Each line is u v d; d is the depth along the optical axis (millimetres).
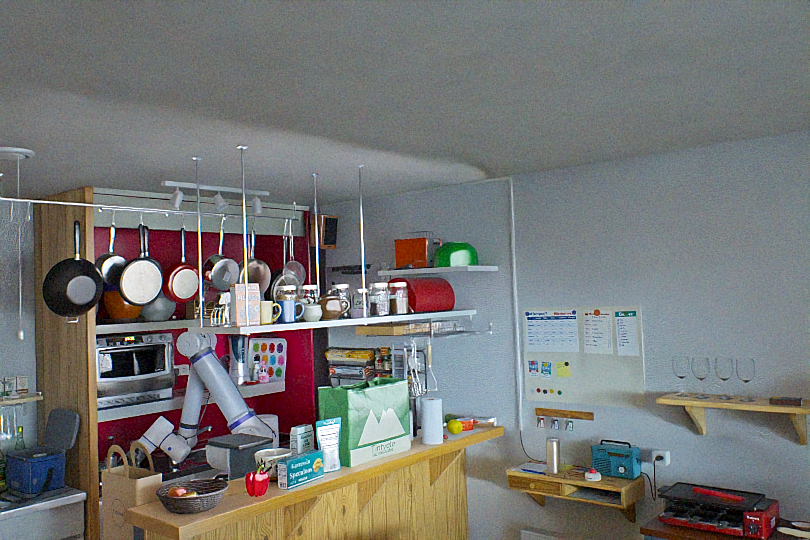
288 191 4118
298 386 4888
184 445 3869
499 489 3871
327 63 1861
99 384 3872
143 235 3775
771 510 2787
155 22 1545
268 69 1893
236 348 4841
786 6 1585
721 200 3145
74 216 3744
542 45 1783
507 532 3837
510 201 3824
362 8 1510
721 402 2940
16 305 3976
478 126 2647
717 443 3150
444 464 3694
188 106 2227
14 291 3972
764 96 2363
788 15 1640
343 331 4638
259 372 4888
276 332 5040
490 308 3914
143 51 1722
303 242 4864
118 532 2703
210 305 4618
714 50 1871
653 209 3339
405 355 4040
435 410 3468
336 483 2887
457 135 2788
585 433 3551
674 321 3274
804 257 2936
